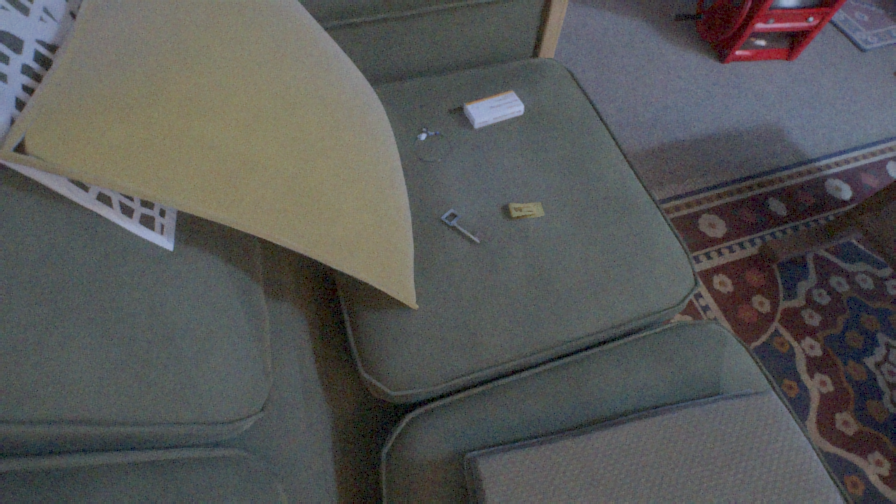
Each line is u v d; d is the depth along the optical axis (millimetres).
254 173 305
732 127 1301
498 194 613
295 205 343
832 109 1358
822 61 1471
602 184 635
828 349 968
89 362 240
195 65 276
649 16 1553
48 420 225
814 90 1398
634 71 1406
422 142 650
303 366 499
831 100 1378
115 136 236
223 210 299
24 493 195
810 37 1381
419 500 436
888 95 1401
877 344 979
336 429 578
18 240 219
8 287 209
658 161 1224
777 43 1430
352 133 392
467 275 552
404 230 474
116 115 237
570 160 651
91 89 237
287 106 325
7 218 217
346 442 571
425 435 466
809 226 1129
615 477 397
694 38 1503
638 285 562
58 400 226
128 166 242
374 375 508
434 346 511
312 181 347
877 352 970
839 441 875
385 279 470
